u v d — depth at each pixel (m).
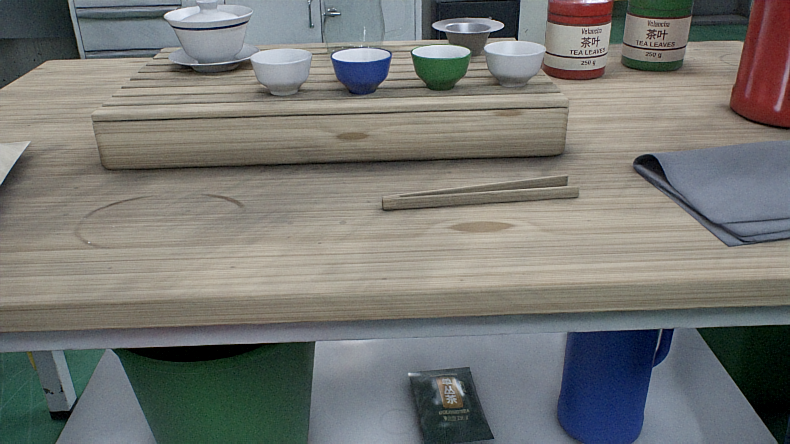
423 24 3.272
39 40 3.254
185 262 0.518
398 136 0.670
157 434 0.881
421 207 0.591
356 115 0.661
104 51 2.566
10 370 1.511
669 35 0.931
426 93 0.691
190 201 0.614
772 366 1.296
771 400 1.340
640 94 0.864
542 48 0.702
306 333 0.525
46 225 0.578
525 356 1.167
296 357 0.849
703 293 0.486
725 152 0.636
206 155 0.673
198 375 0.780
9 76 3.326
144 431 1.030
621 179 0.635
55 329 0.484
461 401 1.013
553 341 1.202
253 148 0.671
